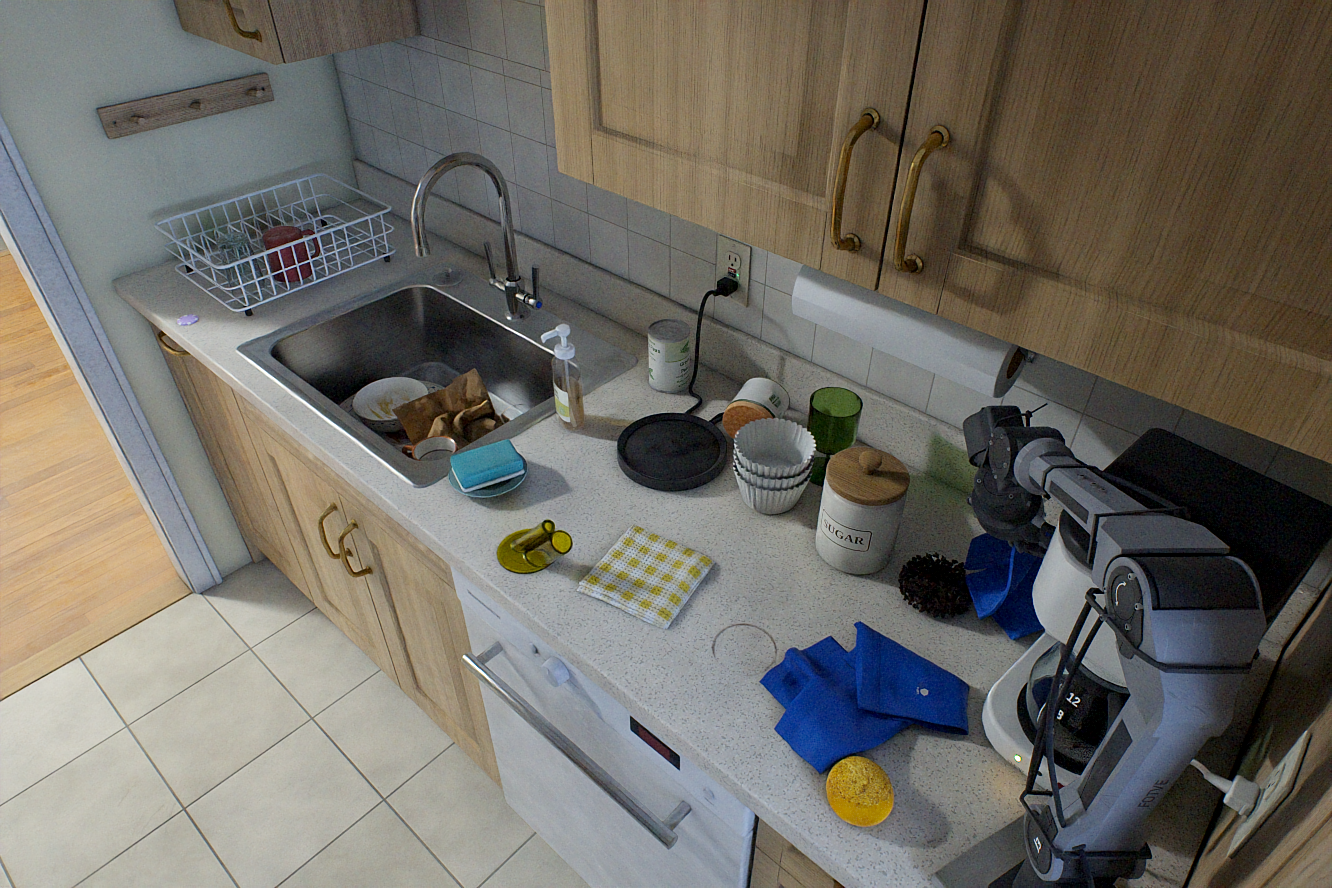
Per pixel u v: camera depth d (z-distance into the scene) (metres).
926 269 0.852
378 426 1.697
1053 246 0.759
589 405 1.518
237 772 1.949
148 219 1.880
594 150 1.098
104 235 1.828
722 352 1.567
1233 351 0.696
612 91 1.032
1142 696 0.613
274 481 1.888
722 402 1.527
